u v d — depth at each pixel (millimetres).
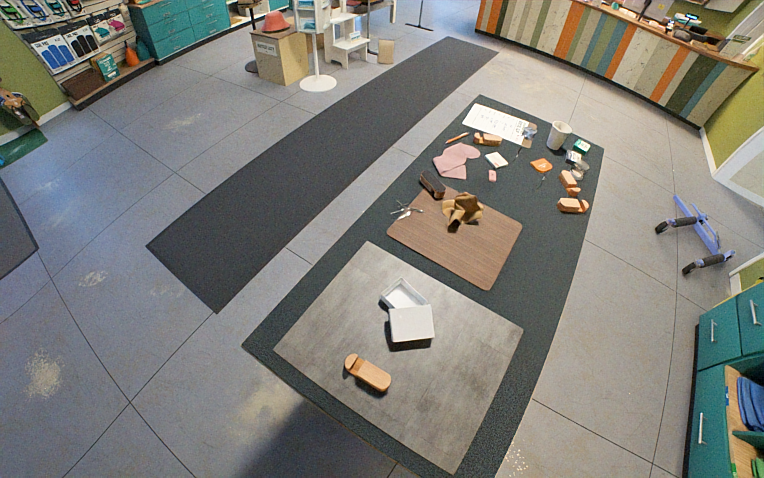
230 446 1269
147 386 1380
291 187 2207
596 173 1254
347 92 3010
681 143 3028
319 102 2884
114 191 2149
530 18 3745
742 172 2455
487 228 1034
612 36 3279
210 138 2531
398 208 1072
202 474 1180
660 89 3329
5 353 1359
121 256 1813
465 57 3683
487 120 1415
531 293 904
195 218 2013
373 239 993
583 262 1949
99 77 2924
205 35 3726
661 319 1715
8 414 1192
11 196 2096
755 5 3212
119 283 1701
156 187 2179
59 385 1302
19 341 1406
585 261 1955
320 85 3040
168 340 1533
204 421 1321
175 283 1732
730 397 1140
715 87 2876
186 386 1406
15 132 2605
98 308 1593
